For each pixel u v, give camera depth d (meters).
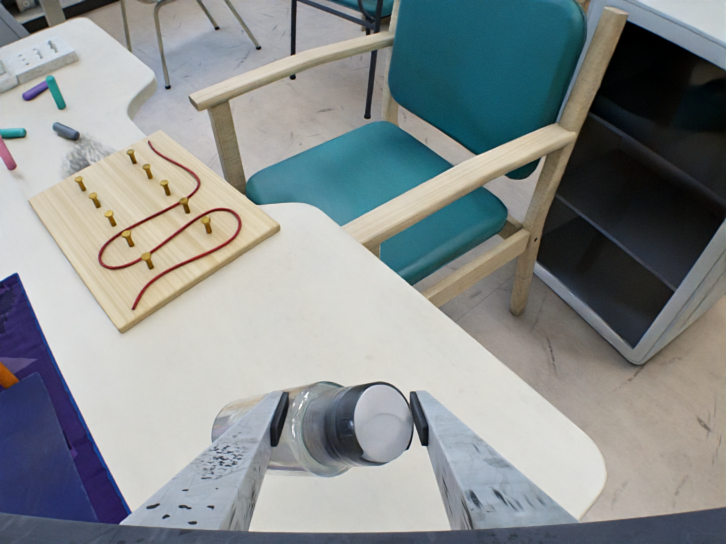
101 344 0.507
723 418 1.257
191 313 0.532
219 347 0.504
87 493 0.405
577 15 0.840
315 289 0.551
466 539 0.062
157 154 0.700
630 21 0.952
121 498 0.404
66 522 0.063
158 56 2.672
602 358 1.395
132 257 0.570
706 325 1.457
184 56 2.655
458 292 1.126
